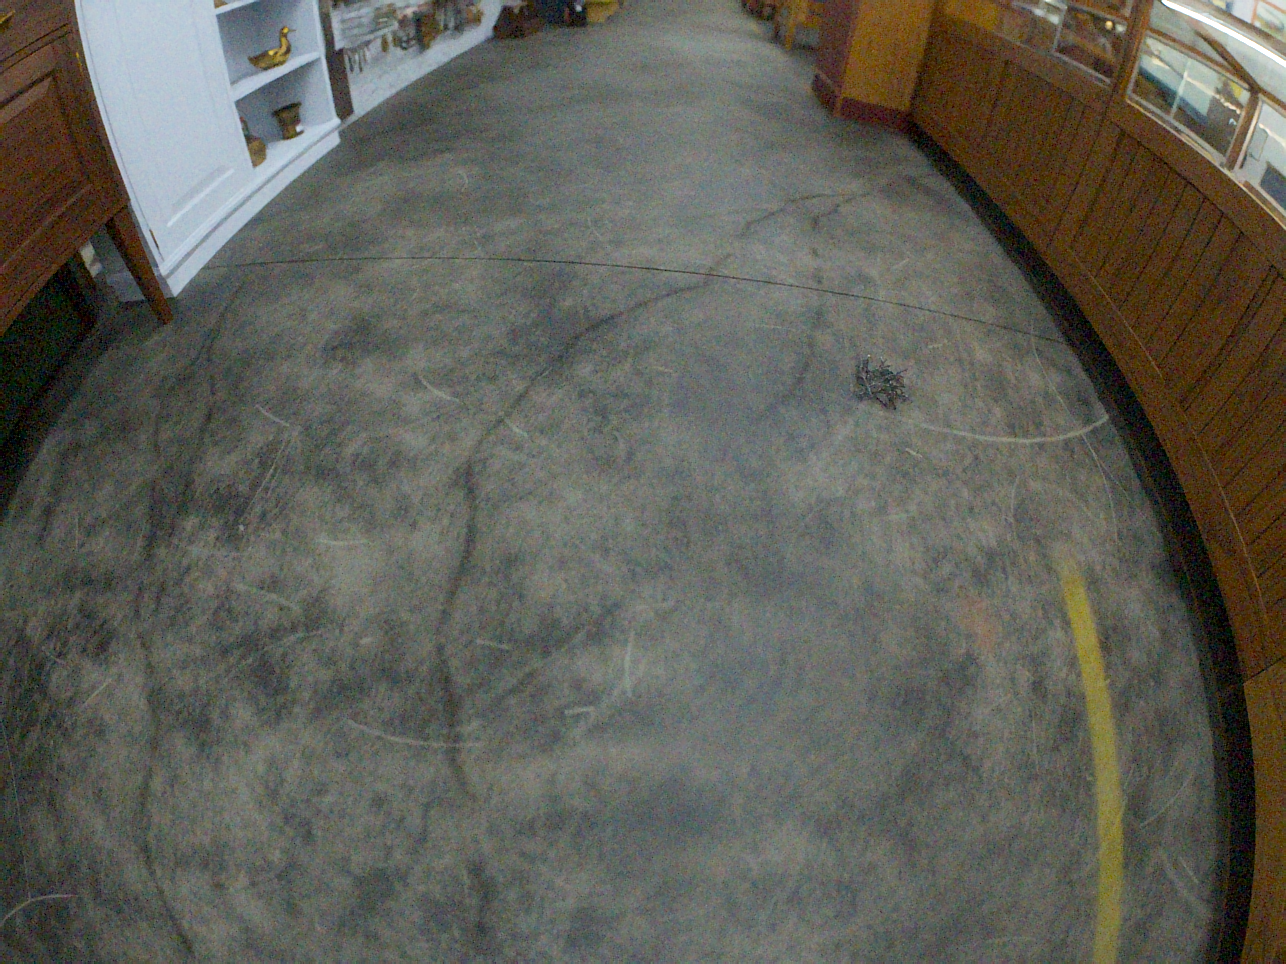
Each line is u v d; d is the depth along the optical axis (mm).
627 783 466
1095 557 627
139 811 349
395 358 821
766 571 619
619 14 3645
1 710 342
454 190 1209
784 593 602
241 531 608
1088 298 887
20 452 646
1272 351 385
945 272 1094
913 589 604
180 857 332
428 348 837
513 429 738
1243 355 456
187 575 557
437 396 771
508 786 456
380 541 619
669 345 859
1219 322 505
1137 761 416
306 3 1087
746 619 581
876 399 808
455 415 750
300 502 644
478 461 702
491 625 564
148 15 553
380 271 979
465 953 339
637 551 631
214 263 1035
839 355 869
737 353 855
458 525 640
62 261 545
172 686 461
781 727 503
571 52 2372
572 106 1671
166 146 786
